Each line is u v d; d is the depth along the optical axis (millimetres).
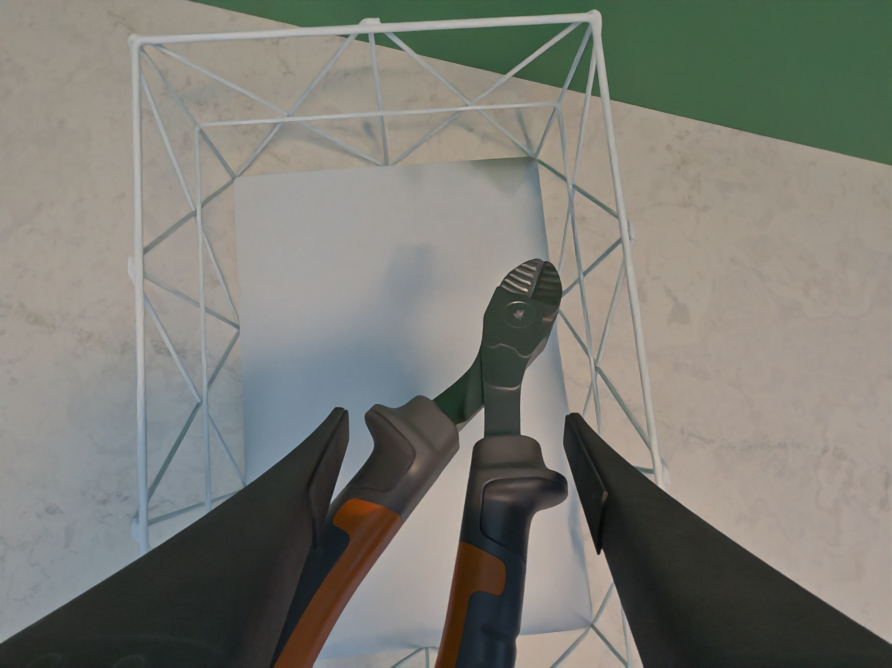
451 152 483
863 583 447
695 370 466
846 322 478
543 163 463
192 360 448
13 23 482
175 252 460
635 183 487
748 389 465
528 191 475
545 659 428
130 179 467
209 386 373
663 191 487
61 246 456
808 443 461
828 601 444
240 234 458
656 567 112
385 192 469
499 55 473
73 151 468
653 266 477
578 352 463
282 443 436
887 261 487
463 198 471
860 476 459
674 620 101
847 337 476
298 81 486
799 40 390
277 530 121
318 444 158
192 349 449
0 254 453
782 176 494
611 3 395
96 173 466
